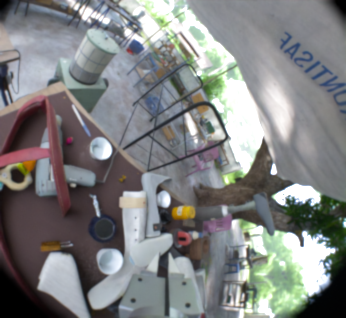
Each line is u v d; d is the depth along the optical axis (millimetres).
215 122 5529
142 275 97
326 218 678
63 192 161
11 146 133
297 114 603
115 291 138
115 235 287
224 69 13699
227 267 2398
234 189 2248
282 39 381
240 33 715
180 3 9374
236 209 502
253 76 1028
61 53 983
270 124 1222
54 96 277
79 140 328
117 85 1859
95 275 163
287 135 849
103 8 2456
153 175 497
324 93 314
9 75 219
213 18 1026
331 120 301
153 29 4994
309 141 534
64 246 141
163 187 596
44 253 105
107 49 599
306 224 951
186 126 3492
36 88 676
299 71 422
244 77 1406
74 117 333
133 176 468
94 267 177
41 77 730
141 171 517
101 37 566
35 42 612
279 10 245
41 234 126
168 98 3769
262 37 536
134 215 373
